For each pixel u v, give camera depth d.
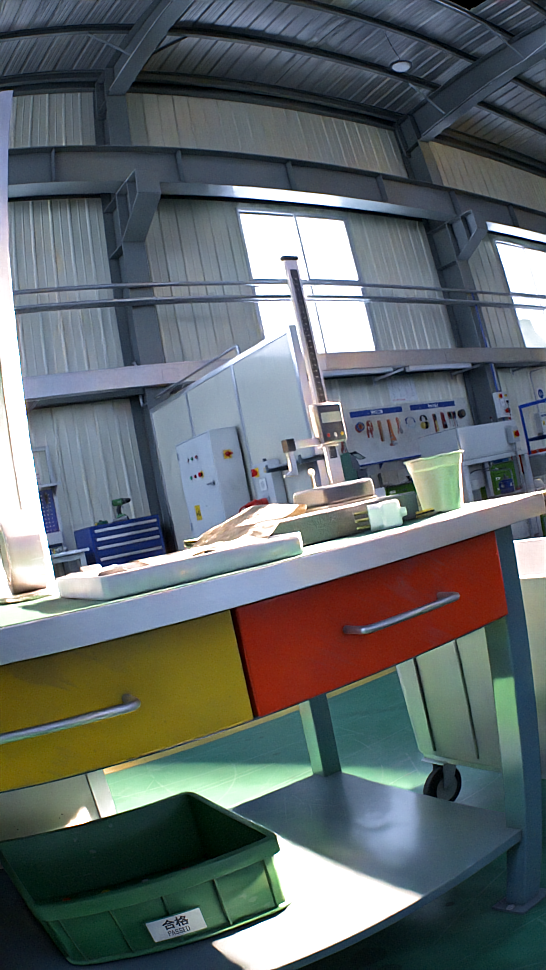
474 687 1.386
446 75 8.876
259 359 4.940
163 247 7.566
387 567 0.856
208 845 1.105
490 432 6.267
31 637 0.588
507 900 0.994
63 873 0.972
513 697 0.979
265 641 0.751
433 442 6.283
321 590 0.799
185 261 7.681
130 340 7.155
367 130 9.721
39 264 6.746
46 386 6.028
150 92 7.674
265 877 0.888
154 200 6.486
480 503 1.037
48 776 0.600
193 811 1.126
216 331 7.775
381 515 0.919
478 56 8.275
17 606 0.795
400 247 9.624
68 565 6.447
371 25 7.122
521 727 0.974
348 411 8.578
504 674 0.991
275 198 7.839
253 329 8.064
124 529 6.311
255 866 0.883
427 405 9.335
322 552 0.768
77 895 0.962
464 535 0.892
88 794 1.277
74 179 6.379
